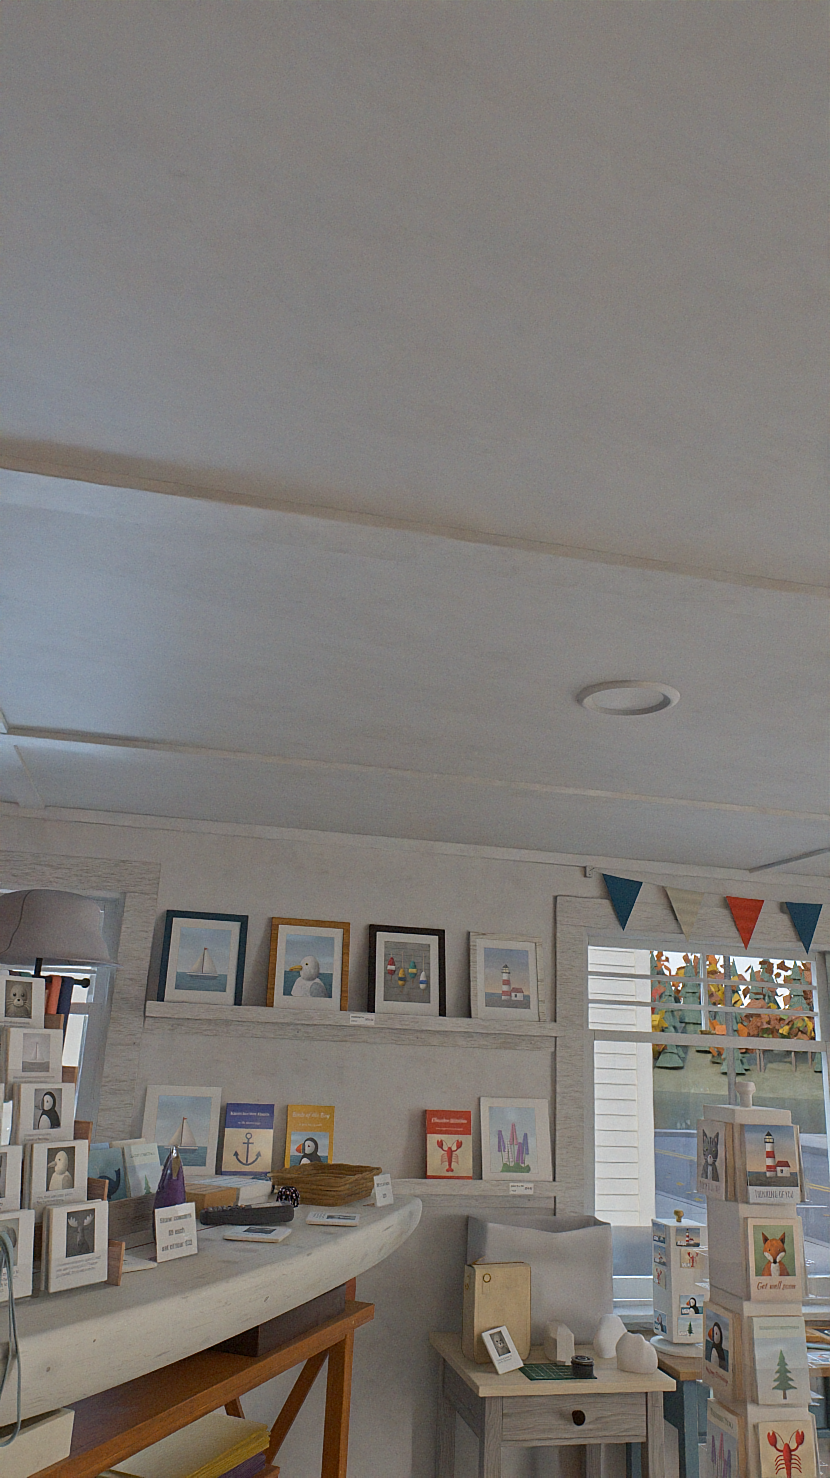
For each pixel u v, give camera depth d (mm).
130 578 1539
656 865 3551
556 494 1255
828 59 698
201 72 728
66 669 1939
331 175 809
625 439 1137
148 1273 1528
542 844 3360
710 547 1367
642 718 2067
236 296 945
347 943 3217
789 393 1046
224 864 3218
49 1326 1231
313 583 1528
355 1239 1929
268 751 2426
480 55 706
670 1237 2962
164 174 815
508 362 1018
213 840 3230
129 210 852
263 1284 1593
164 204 845
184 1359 1696
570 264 889
